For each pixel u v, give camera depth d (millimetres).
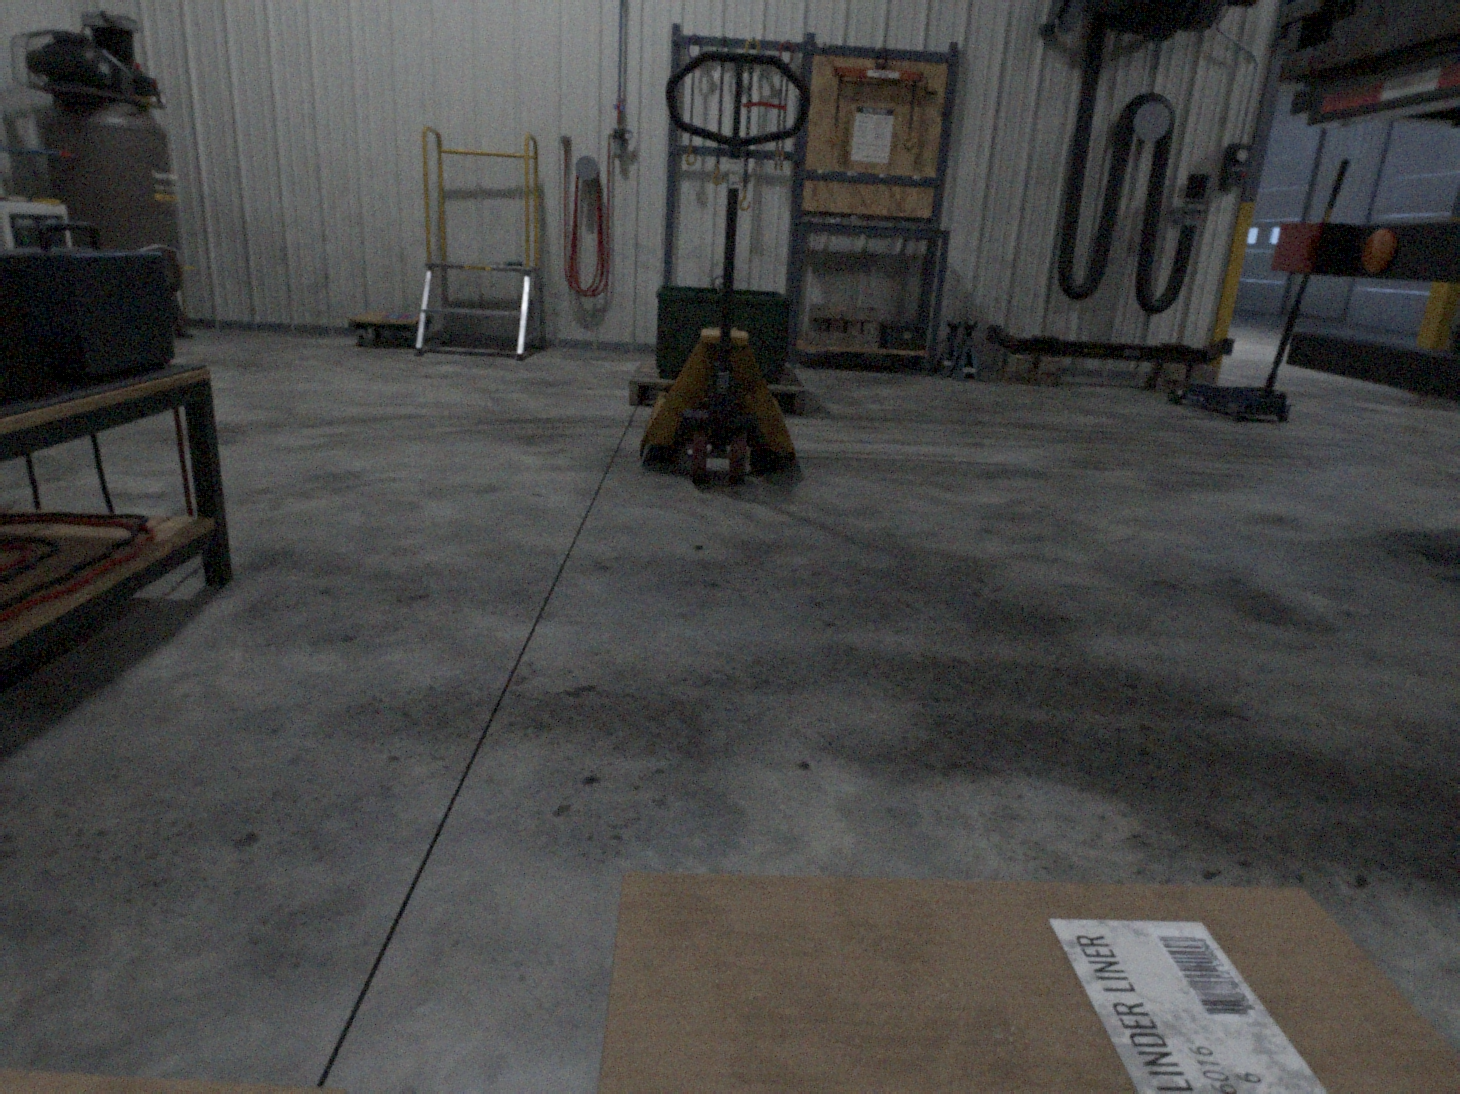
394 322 5839
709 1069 385
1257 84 6100
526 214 5783
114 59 5279
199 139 6063
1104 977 447
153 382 1722
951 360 6372
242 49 5920
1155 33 5812
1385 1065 407
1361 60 2435
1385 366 2426
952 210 6299
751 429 3123
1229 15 5975
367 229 6263
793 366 6129
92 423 1561
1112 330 6543
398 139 6082
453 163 6149
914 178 6157
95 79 5189
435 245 6303
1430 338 6636
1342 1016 432
